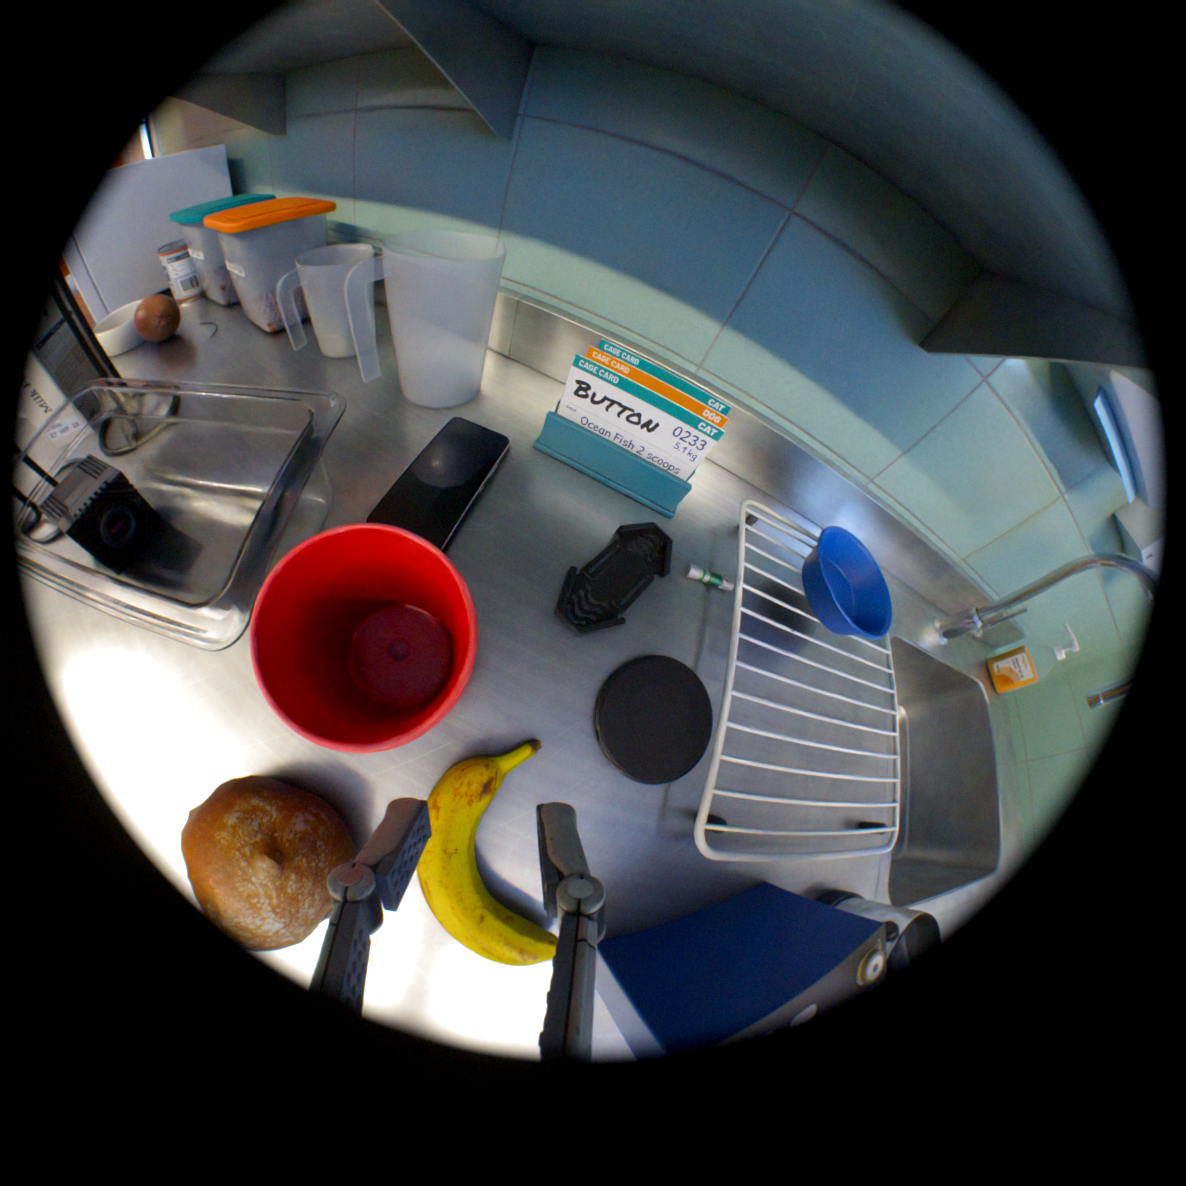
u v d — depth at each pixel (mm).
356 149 265
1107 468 140
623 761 177
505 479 301
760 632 280
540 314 364
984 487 274
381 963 55
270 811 75
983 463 259
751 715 225
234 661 133
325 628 145
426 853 99
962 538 334
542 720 188
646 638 247
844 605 292
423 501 250
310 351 322
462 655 130
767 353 319
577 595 250
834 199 187
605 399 285
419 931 78
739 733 213
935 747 352
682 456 296
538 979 72
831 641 297
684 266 290
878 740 229
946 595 387
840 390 307
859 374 285
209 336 278
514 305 366
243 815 65
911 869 189
